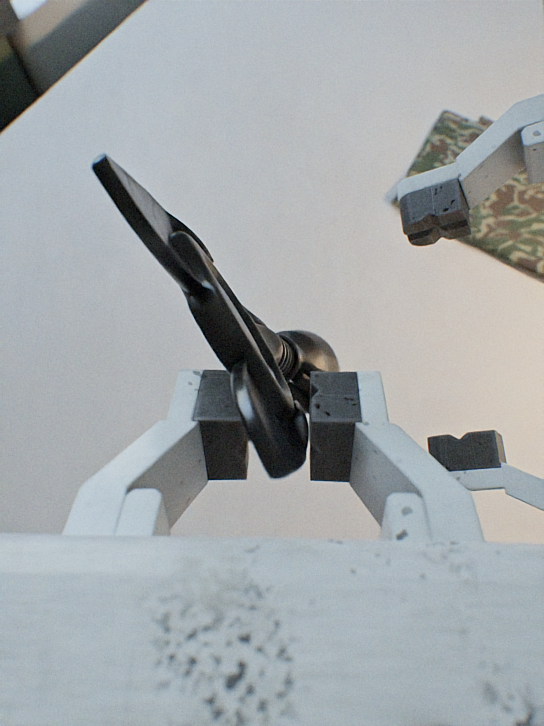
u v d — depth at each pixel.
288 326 0.564
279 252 0.583
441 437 0.146
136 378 0.545
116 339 0.553
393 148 0.619
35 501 0.513
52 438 0.527
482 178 0.161
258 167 0.606
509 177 0.168
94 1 0.696
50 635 0.067
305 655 0.065
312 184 0.604
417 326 0.570
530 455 0.544
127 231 0.581
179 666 0.064
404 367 0.559
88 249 0.574
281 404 0.104
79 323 0.555
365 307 0.573
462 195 0.161
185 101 0.621
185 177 0.599
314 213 0.595
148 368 0.547
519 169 0.167
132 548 0.076
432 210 0.158
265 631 0.067
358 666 0.064
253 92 0.628
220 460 0.114
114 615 0.068
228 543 0.077
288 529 0.517
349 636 0.066
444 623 0.067
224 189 0.597
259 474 0.528
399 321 0.571
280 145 0.613
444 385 0.557
